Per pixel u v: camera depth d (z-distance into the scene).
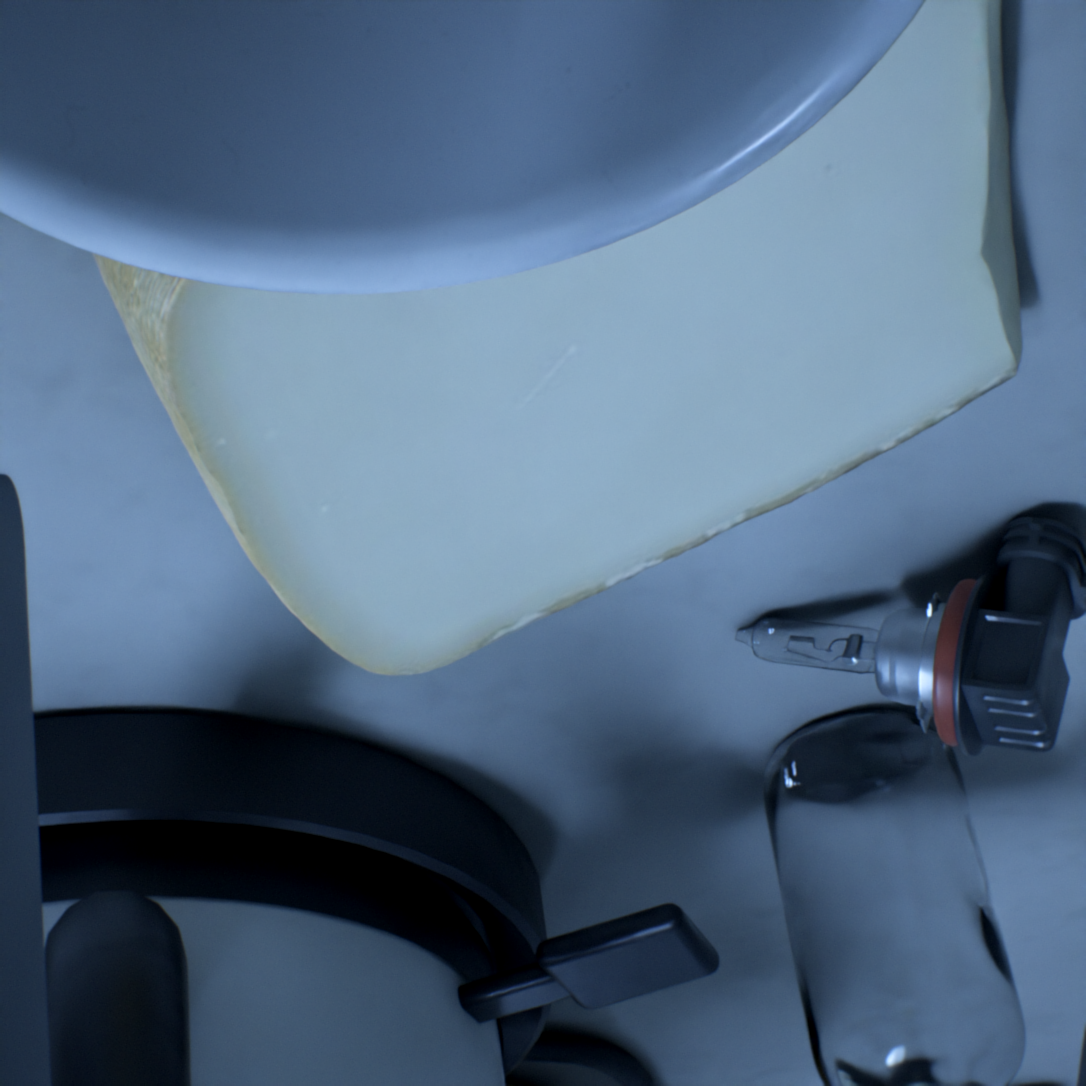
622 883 0.512
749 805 0.491
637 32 0.199
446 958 0.459
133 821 0.437
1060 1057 0.617
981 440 0.401
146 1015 0.349
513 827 0.487
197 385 0.289
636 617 0.431
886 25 0.179
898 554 0.425
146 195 0.190
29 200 0.183
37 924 0.114
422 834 0.449
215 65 0.202
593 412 0.325
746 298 0.322
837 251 0.324
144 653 0.422
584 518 0.342
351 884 0.446
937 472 0.407
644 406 0.329
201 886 0.429
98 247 0.188
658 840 0.499
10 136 0.183
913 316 0.341
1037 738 0.413
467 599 0.343
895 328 0.342
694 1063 0.592
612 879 0.510
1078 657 0.460
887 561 0.426
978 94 0.313
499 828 0.476
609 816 0.488
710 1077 0.600
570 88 0.200
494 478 0.326
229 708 0.439
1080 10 0.326
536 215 0.195
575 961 0.448
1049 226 0.360
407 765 0.456
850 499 0.410
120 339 0.356
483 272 0.195
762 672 0.451
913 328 0.343
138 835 0.432
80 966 0.355
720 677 0.451
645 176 0.192
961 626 0.404
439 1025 0.448
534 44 0.204
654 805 0.487
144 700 0.434
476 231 0.195
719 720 0.463
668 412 0.333
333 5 0.210
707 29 0.194
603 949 0.446
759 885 0.520
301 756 0.440
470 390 0.311
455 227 0.195
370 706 0.444
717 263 0.315
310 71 0.205
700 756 0.473
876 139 0.311
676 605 0.430
